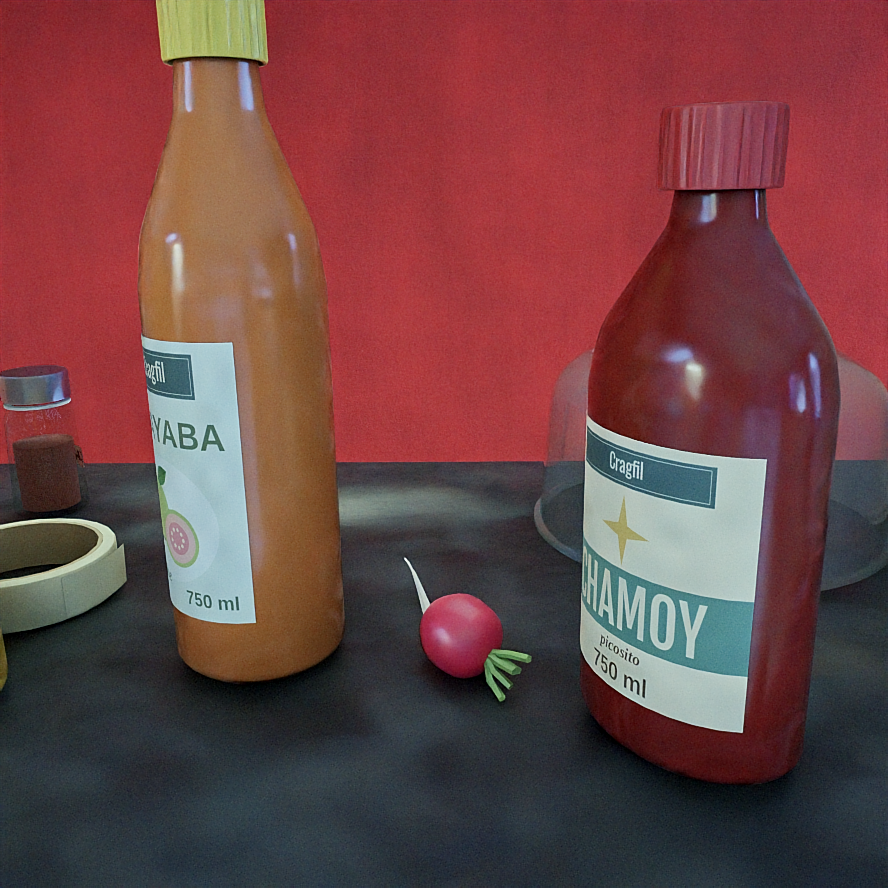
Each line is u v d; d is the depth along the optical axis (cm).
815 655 37.3
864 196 154.5
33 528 47.1
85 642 39.5
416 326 169.8
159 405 32.9
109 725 33.3
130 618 41.7
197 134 30.9
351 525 52.8
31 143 168.3
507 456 175.0
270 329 31.7
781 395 24.9
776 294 25.4
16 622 40.1
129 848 27.0
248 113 31.4
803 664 27.8
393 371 172.8
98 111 165.2
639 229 160.2
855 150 152.6
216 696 35.1
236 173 30.9
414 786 29.5
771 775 28.4
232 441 32.3
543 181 159.8
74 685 36.0
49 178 169.8
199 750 31.7
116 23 160.5
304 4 156.0
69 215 171.4
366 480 61.1
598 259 162.5
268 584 34.1
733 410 25.2
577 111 155.9
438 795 29.1
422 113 158.9
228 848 26.9
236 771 30.5
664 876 25.5
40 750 31.8
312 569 35.1
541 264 163.9
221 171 30.8
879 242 156.3
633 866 25.9
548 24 152.5
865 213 155.2
